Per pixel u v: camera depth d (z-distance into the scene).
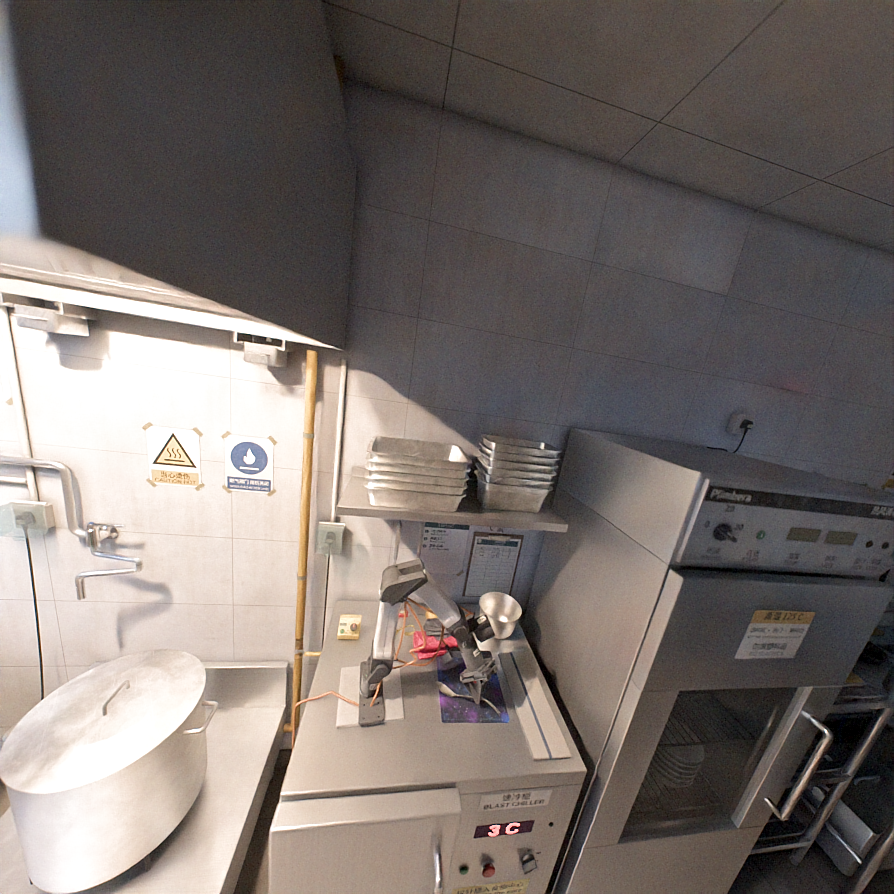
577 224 1.144
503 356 1.225
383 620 0.913
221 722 1.353
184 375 1.079
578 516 1.191
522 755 0.899
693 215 1.197
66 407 1.051
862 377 1.505
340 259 0.925
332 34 0.824
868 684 1.346
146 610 1.270
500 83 0.883
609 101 0.884
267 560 1.293
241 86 0.357
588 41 0.744
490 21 0.736
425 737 0.905
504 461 1.068
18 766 0.790
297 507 1.255
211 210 0.329
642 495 0.902
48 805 0.774
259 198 0.424
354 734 0.884
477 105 0.965
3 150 0.169
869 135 0.860
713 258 1.250
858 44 0.668
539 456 1.097
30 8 0.167
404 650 1.175
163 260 0.272
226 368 1.093
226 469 1.176
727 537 0.761
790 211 1.204
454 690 1.052
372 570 1.376
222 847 1.019
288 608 1.362
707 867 1.129
